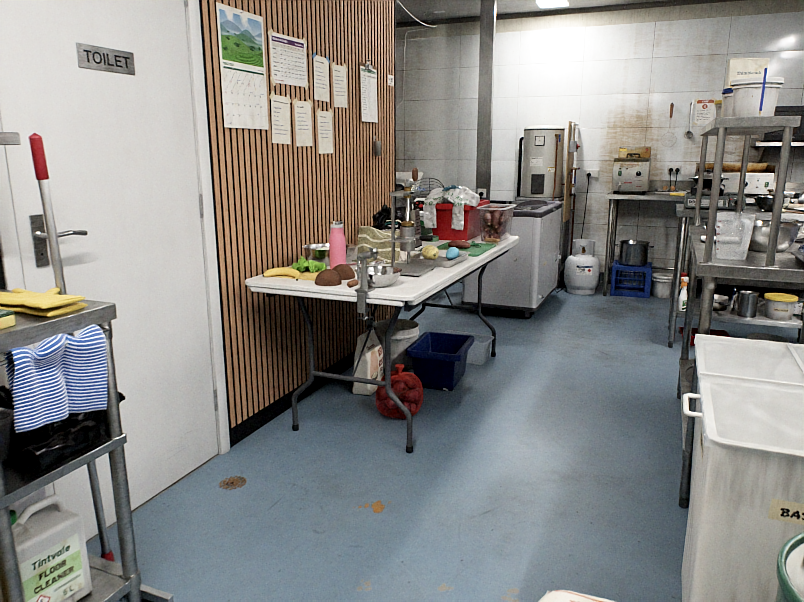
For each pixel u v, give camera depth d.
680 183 5.705
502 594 1.827
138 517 2.210
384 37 3.768
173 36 2.214
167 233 2.273
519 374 3.629
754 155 5.455
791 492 1.254
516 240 3.831
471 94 6.278
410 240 2.650
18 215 1.744
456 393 3.344
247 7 2.568
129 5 2.027
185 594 1.826
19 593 1.353
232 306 2.654
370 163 3.747
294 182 3.013
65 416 1.365
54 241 1.550
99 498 1.751
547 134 5.689
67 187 1.878
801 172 5.351
